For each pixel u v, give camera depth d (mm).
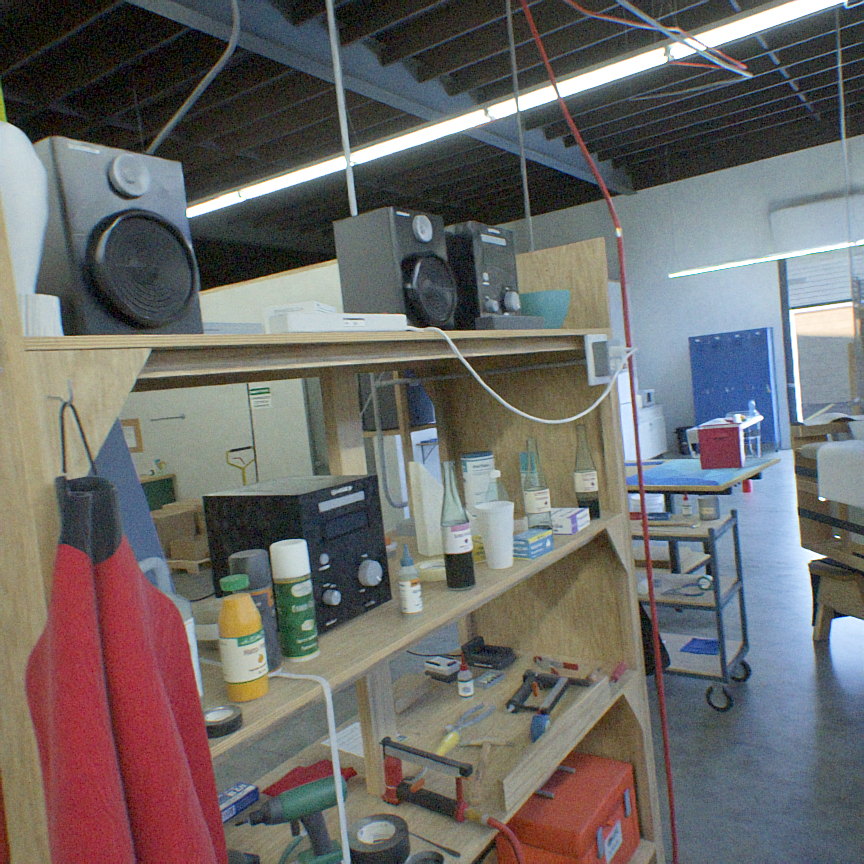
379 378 2547
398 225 1635
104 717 831
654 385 13513
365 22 6860
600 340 2240
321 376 1763
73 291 1043
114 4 5957
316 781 1504
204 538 8382
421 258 1652
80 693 819
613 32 7453
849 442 4224
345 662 1316
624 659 2432
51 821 814
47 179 1044
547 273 2424
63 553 846
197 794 1012
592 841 2123
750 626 4754
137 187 1109
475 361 2612
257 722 1120
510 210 14637
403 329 1480
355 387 1815
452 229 1900
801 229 11678
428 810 1731
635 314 13556
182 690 1002
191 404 9556
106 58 7033
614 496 2345
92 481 889
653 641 2390
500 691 2325
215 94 8026
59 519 896
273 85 8370
